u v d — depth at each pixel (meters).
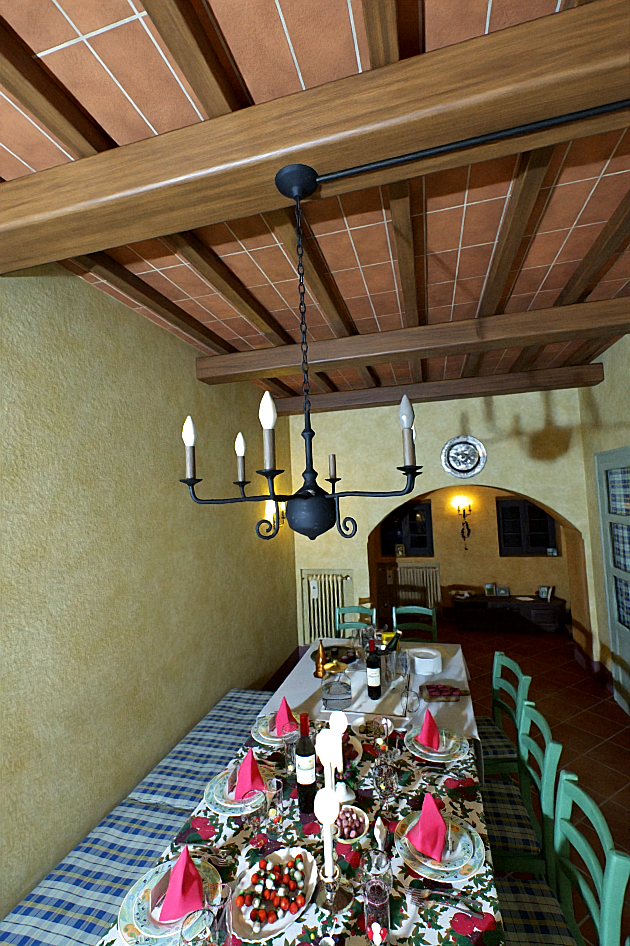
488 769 2.207
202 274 1.880
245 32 0.975
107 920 1.393
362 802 1.524
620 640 3.447
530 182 1.399
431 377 4.038
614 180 1.507
